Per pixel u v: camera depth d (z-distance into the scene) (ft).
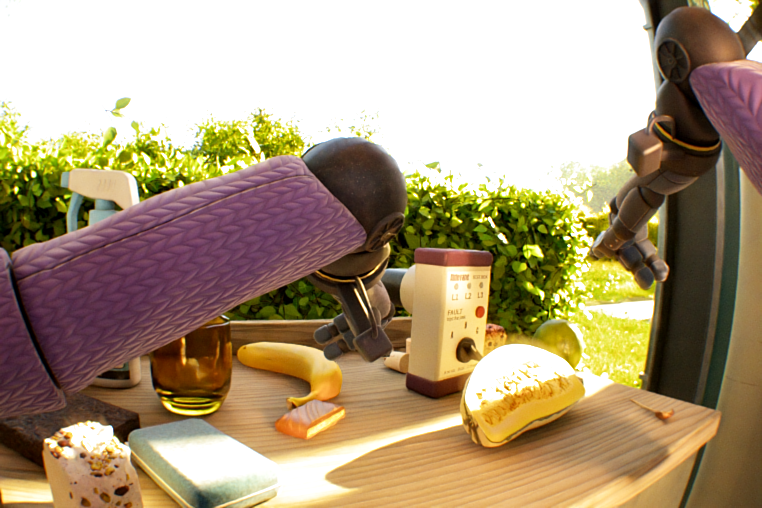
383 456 1.111
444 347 1.574
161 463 0.799
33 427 0.818
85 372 0.529
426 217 5.623
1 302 0.428
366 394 1.596
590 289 27.954
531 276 6.059
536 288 6.159
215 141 32.738
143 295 0.571
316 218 0.753
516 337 6.150
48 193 3.678
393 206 0.865
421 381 1.610
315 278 1.074
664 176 0.951
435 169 5.776
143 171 4.237
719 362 3.219
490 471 1.027
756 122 0.581
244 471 0.817
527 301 6.172
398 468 1.047
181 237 0.616
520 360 1.375
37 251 0.515
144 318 0.578
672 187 0.960
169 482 0.764
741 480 1.609
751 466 1.575
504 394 1.227
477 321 1.686
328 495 0.899
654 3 4.866
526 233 6.013
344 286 1.061
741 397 1.741
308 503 0.858
